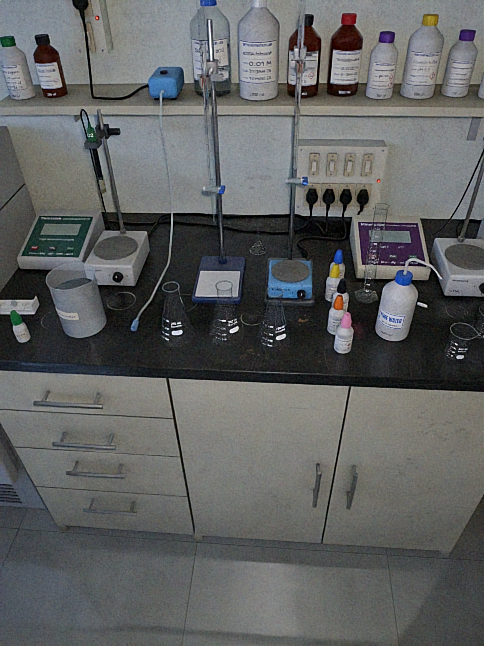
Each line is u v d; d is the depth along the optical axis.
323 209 1.505
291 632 1.484
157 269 1.377
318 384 1.083
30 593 1.584
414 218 1.395
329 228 1.525
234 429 1.243
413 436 1.205
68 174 1.563
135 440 1.309
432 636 1.465
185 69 1.334
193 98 1.246
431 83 1.183
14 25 1.294
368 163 1.383
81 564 1.652
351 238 1.421
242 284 1.296
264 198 1.564
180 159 1.502
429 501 1.389
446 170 1.457
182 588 1.588
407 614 1.513
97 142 1.134
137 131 1.456
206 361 1.100
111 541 1.711
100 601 1.562
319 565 1.634
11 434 1.339
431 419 1.158
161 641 1.473
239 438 1.266
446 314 1.203
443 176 1.470
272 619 1.513
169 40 1.290
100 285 1.326
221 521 1.559
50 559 1.667
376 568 1.621
